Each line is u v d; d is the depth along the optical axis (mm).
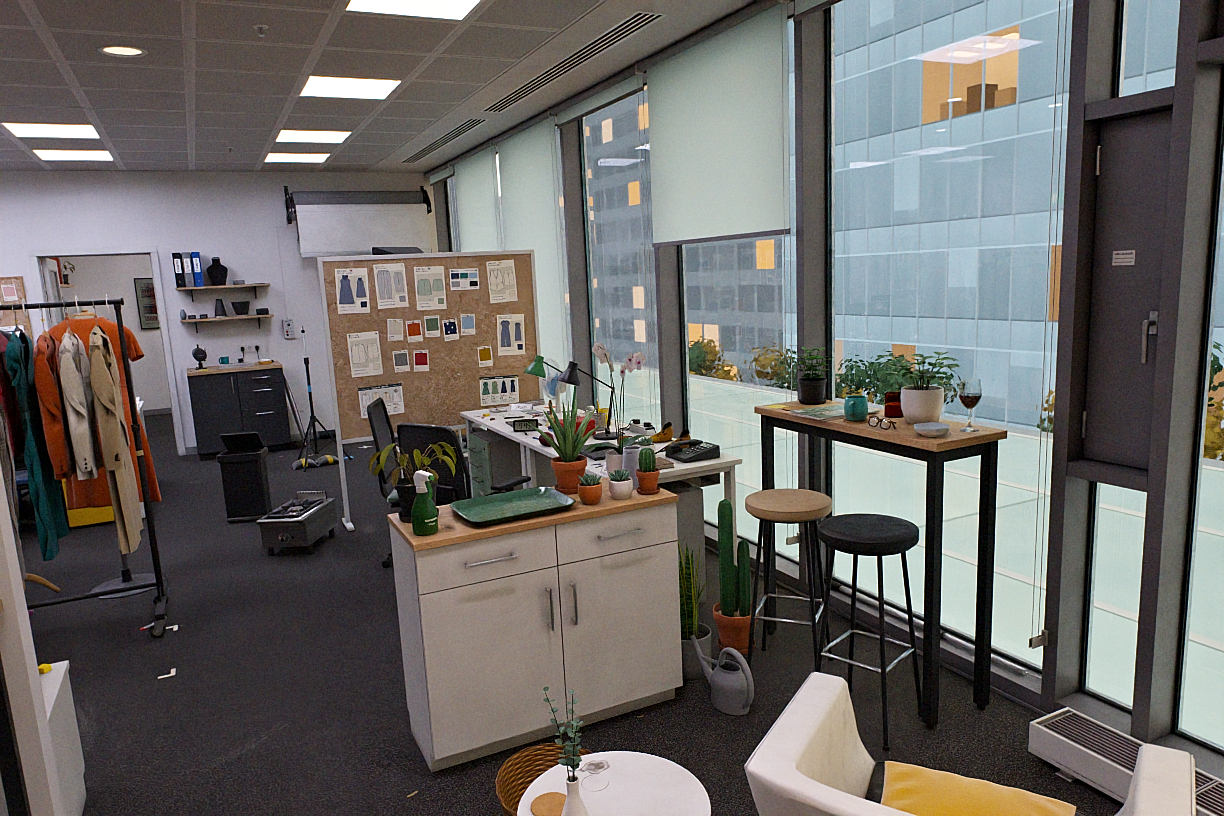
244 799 2745
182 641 4017
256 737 3121
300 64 4551
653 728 3043
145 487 4153
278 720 3236
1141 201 2547
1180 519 2576
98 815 2700
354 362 5632
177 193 8299
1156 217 2513
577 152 6163
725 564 3535
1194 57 2305
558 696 2944
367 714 3247
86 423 3822
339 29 3965
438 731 2761
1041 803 1750
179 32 3888
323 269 5464
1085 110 2597
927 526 2827
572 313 6327
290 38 4069
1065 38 2580
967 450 2831
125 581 4788
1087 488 2866
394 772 2853
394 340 5729
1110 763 2480
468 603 2745
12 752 2168
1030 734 2721
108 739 3161
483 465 5556
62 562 5320
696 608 3414
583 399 6464
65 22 3664
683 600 3385
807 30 3706
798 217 3865
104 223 8063
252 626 4153
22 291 7835
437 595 2694
